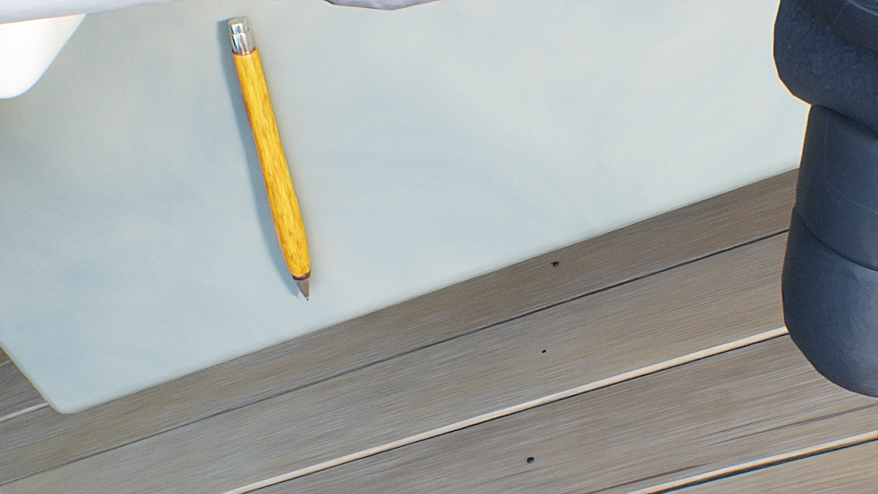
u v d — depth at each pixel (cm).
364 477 96.2
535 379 95.7
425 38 53.3
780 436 78.9
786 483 75.5
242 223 60.0
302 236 58.9
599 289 102.0
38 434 129.3
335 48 54.2
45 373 67.2
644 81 53.1
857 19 7.7
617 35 52.1
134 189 59.7
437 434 96.5
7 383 143.3
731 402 83.5
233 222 60.1
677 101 53.4
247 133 57.2
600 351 94.7
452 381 100.8
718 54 52.0
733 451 79.7
